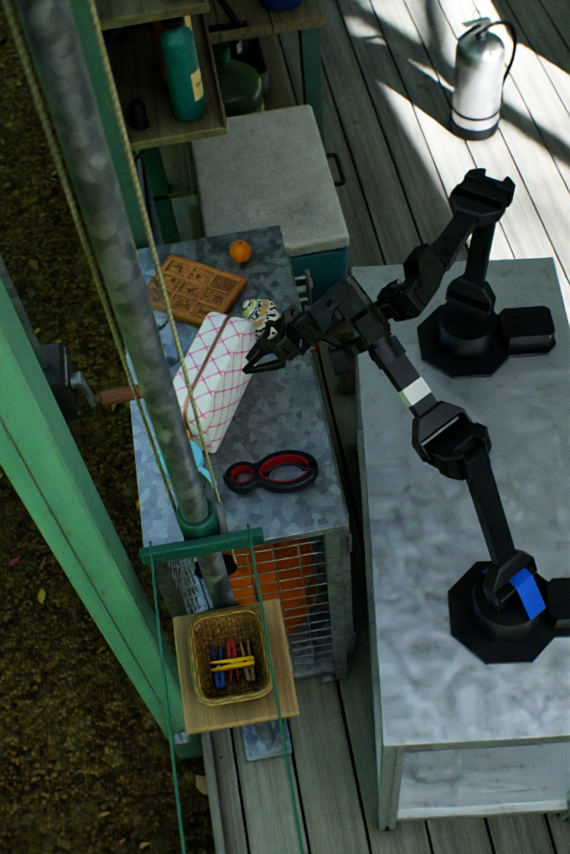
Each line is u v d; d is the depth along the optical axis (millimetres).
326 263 2607
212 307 2149
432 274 1690
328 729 2508
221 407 1893
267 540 1849
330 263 2610
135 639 1957
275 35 4150
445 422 1596
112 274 1030
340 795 2412
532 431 2044
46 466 1408
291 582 2323
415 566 1896
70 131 871
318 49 2838
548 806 2225
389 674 1781
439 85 3885
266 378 2052
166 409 1240
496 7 4166
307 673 2513
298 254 2562
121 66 2267
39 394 1318
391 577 1887
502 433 2047
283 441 1963
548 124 3714
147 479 1938
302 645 2556
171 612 2067
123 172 2164
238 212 2611
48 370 1496
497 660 1770
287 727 2510
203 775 2646
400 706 1746
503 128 3717
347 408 3052
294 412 2000
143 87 2214
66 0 779
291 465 1930
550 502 1949
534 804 2231
